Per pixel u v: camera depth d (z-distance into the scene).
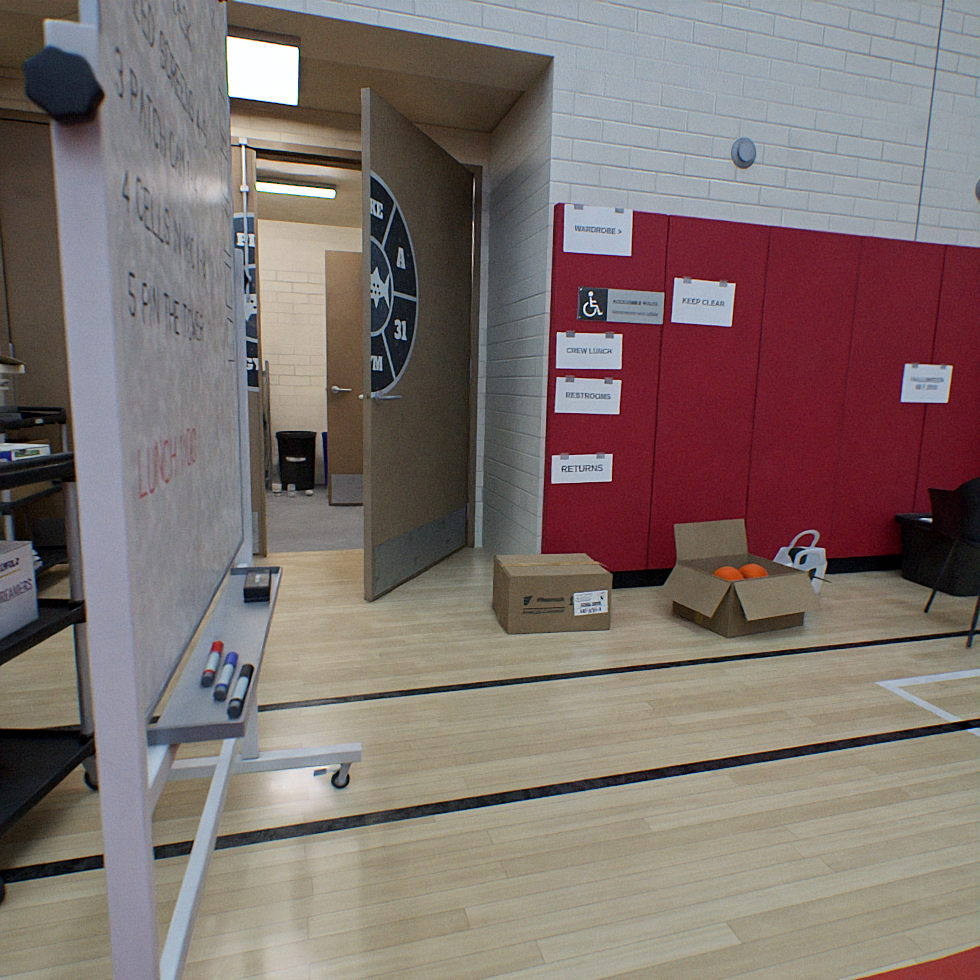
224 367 1.338
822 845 1.606
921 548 3.800
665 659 2.690
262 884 1.438
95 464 0.614
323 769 1.772
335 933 1.315
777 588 2.975
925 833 1.660
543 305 3.302
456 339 4.033
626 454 3.461
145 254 0.763
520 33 3.043
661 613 3.241
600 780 1.849
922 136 3.738
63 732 1.741
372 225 3.022
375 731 2.080
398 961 1.255
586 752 1.990
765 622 3.018
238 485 1.522
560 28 3.090
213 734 0.823
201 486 1.080
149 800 0.694
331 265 5.499
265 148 3.740
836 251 3.627
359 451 5.780
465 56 3.125
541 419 3.363
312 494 6.390
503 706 2.263
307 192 5.267
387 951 1.277
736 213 3.489
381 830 1.621
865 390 3.826
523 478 3.641
